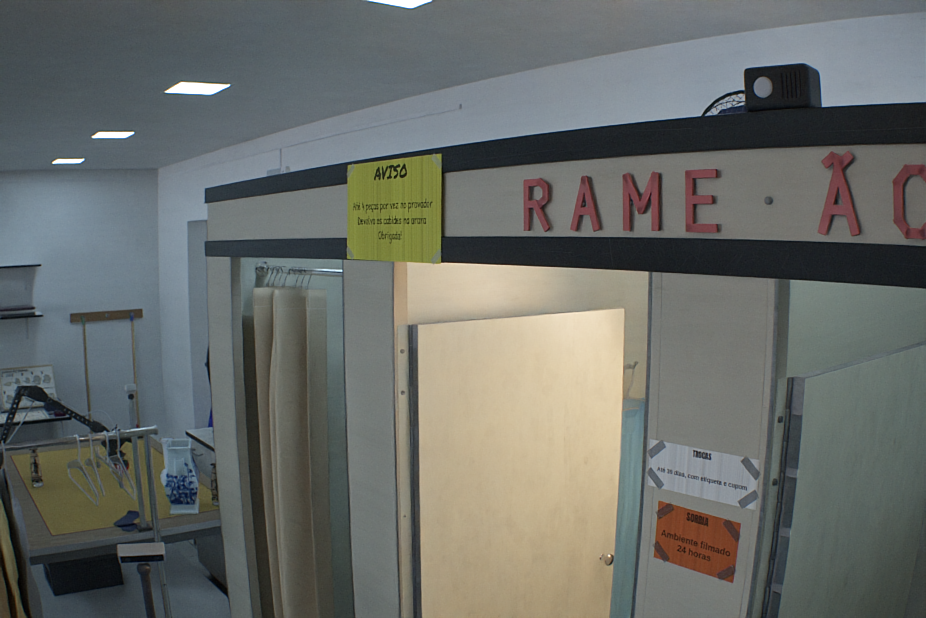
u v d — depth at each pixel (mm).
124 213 5688
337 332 2443
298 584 2142
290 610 2136
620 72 2339
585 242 1118
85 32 1863
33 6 1568
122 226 5688
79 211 5456
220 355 2216
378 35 2160
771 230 890
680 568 1017
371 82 2861
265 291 2170
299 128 3951
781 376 905
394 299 1505
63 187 5356
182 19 1859
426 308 1660
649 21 1954
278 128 4000
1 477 2274
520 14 1944
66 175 5361
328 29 2071
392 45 2286
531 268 1838
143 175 5756
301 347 2100
